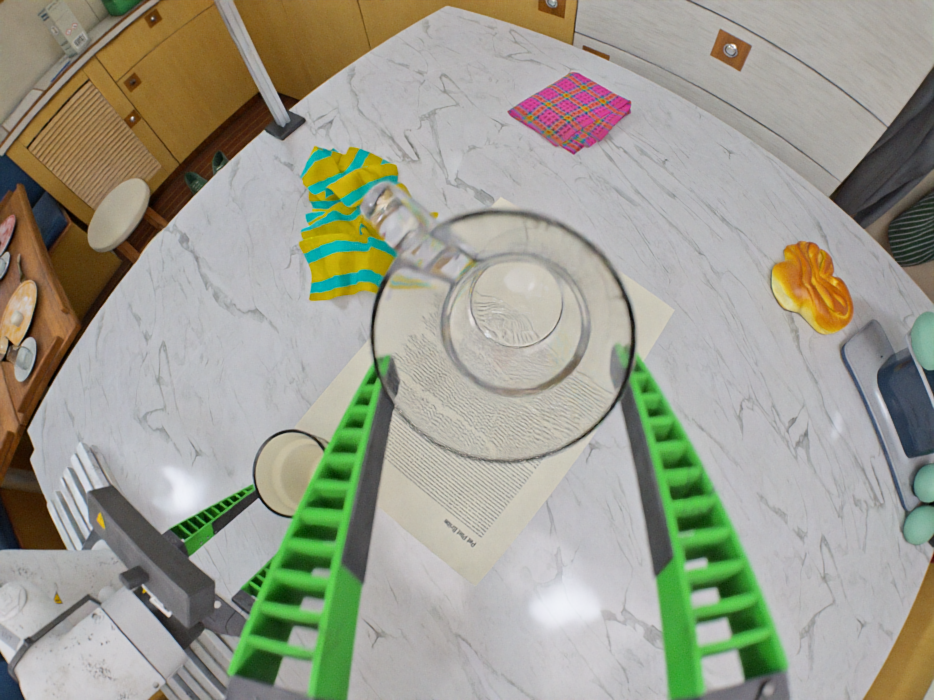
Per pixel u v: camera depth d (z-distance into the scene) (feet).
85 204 4.419
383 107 2.195
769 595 1.286
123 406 1.732
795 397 1.532
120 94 3.897
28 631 0.473
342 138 2.134
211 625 0.799
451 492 1.534
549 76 2.209
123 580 0.582
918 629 1.142
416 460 1.578
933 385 1.088
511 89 2.179
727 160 1.949
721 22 1.695
